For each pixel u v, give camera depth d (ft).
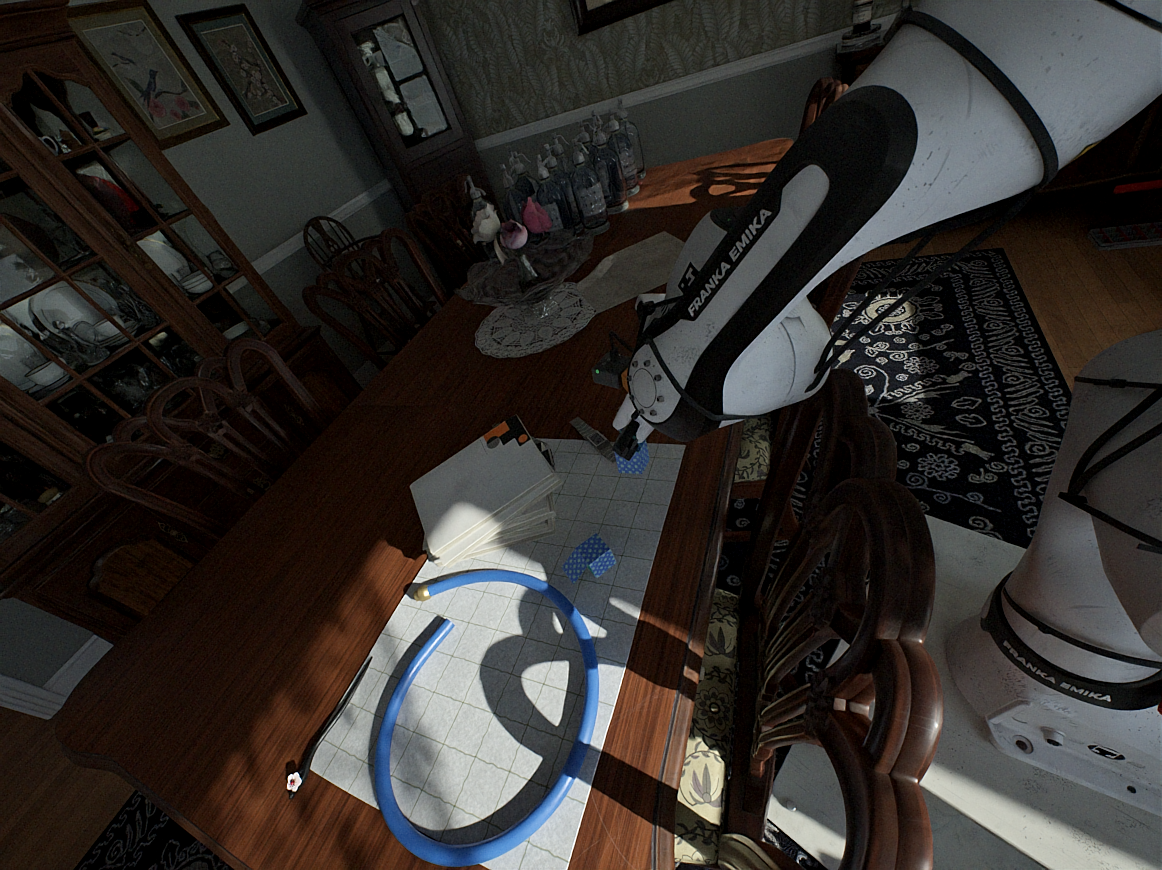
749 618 2.982
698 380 1.076
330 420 4.771
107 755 2.332
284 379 4.473
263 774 2.025
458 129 9.213
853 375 1.663
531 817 1.571
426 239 5.976
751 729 2.561
